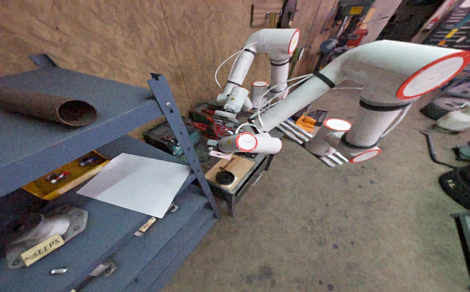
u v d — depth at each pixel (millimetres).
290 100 518
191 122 865
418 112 2481
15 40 407
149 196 463
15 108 211
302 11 1689
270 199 1492
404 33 6022
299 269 1092
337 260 1120
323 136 749
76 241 380
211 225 1254
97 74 577
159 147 854
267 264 1121
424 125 2228
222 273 1095
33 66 452
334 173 1682
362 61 378
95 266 360
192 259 1163
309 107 2617
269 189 1573
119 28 560
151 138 784
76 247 371
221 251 1193
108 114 232
